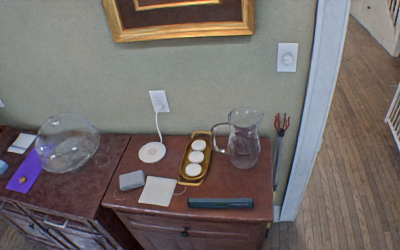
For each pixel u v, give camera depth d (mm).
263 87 951
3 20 884
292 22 764
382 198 1579
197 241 1010
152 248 1175
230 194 893
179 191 926
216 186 926
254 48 850
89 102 1140
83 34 899
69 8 829
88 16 846
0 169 1070
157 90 1036
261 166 973
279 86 936
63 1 811
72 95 1126
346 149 1988
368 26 3872
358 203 1591
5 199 1038
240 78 940
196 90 1008
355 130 2141
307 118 995
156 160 1044
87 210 899
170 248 1131
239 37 832
